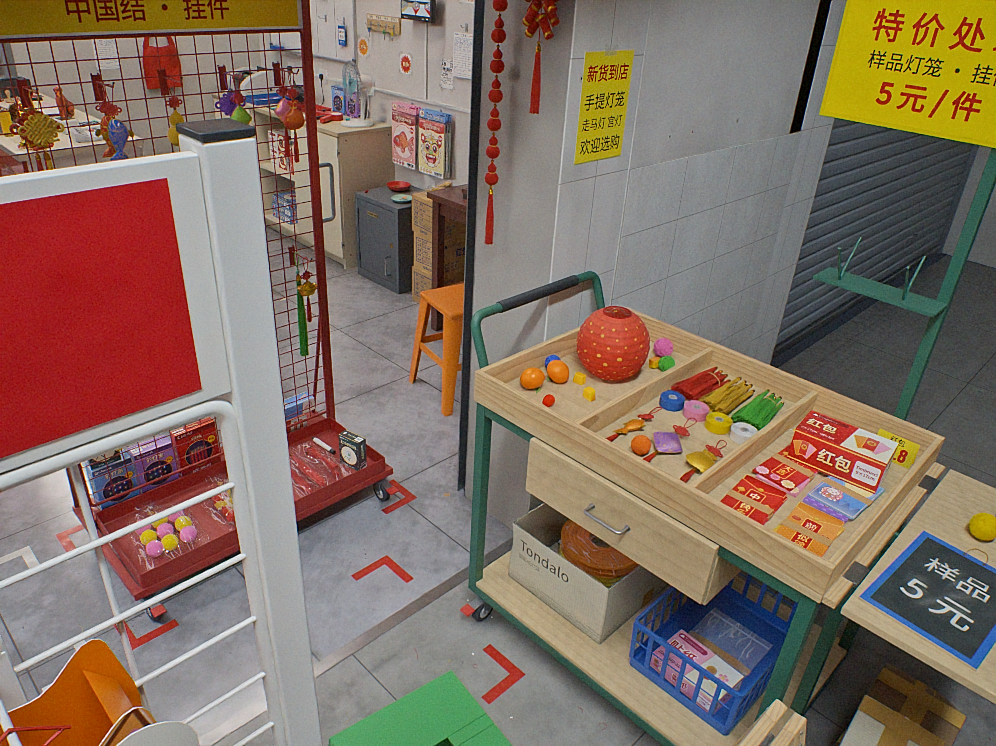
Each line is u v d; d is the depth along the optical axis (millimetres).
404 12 3824
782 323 3648
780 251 3052
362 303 4053
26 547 2302
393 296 4158
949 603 1258
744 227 2709
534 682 1976
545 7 1667
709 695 1684
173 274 313
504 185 2010
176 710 1840
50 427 300
